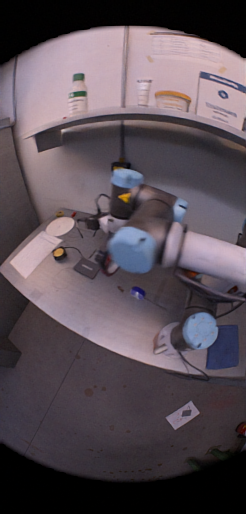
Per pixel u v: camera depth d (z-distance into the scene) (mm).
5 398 428
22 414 377
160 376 867
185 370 327
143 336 417
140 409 650
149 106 334
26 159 707
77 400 669
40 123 471
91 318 452
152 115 250
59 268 589
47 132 432
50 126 316
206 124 204
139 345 395
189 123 261
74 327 424
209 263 139
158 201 207
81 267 585
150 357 367
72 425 463
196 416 522
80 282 549
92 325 435
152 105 327
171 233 151
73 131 500
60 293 508
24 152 660
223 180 446
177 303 499
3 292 890
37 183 861
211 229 640
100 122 441
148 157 516
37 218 1219
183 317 313
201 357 351
